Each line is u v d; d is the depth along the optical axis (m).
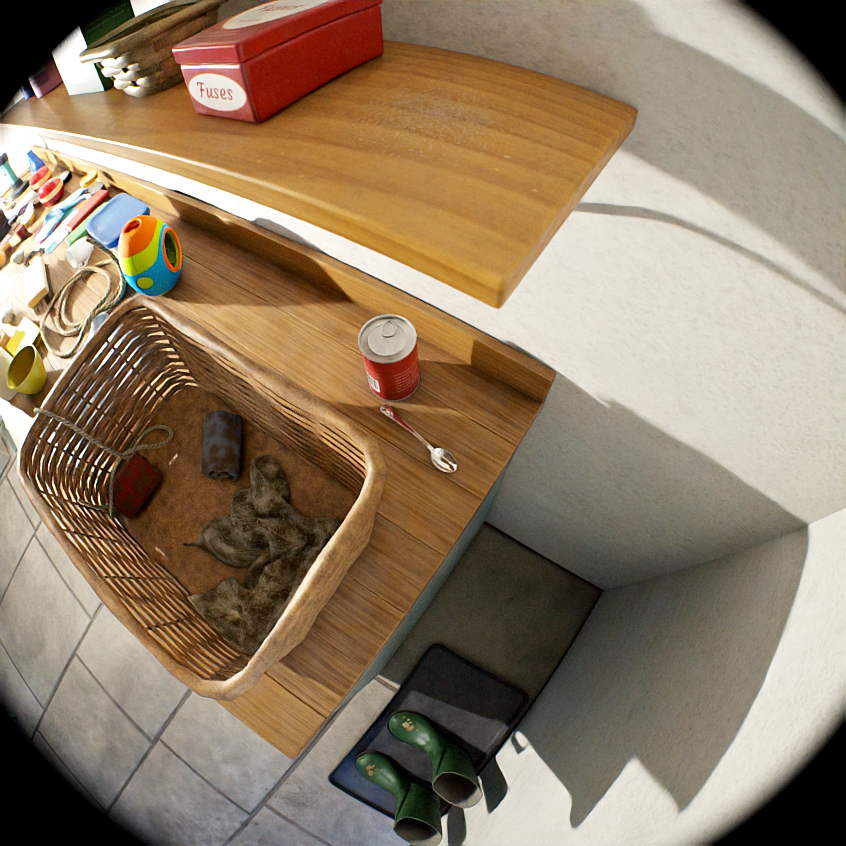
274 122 0.253
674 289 0.387
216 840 0.959
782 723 0.295
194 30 0.270
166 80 0.303
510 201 0.208
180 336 0.554
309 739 0.480
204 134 0.256
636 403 0.562
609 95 0.270
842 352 0.290
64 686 1.175
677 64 0.213
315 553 0.536
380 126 0.242
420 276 0.624
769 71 0.169
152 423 0.662
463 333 0.642
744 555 0.644
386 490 0.623
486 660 1.304
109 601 0.368
